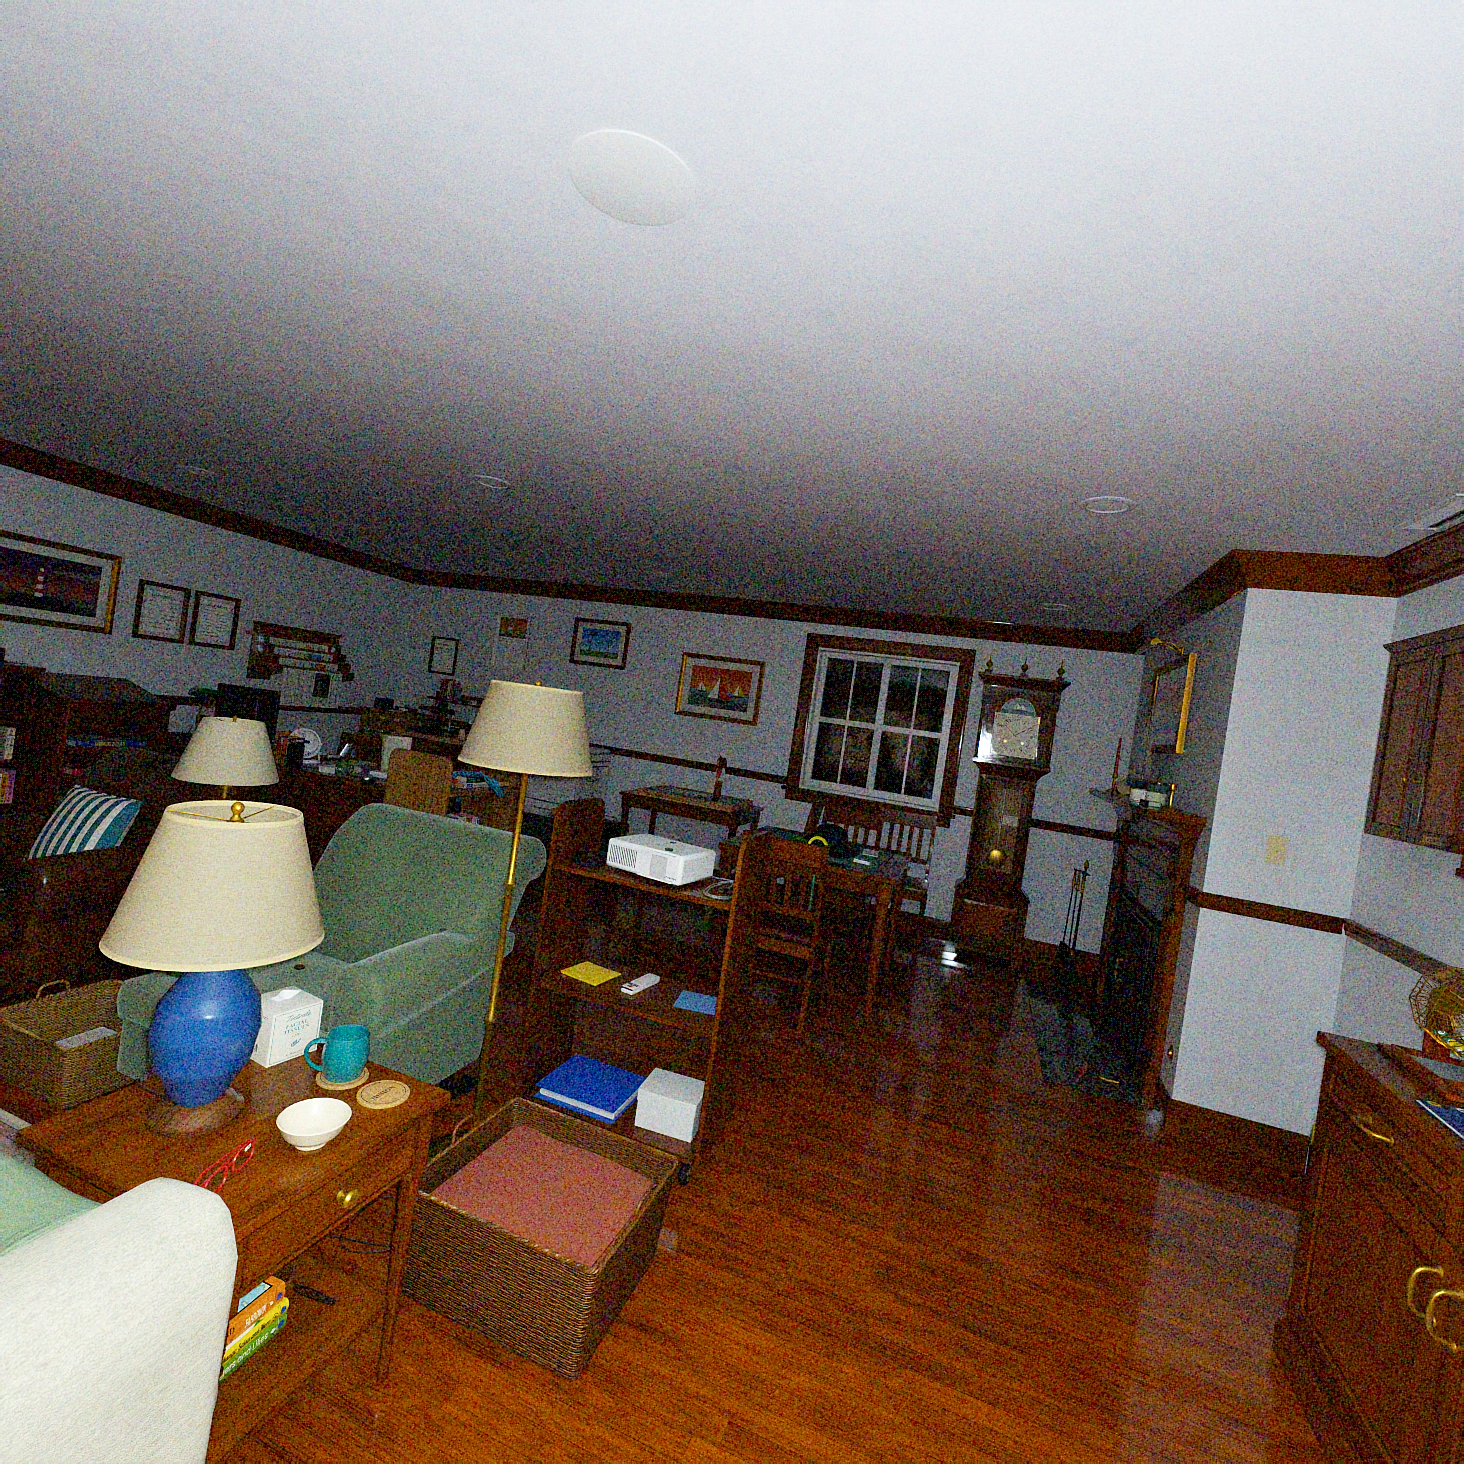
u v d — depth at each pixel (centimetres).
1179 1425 169.3
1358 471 212.0
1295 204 119.1
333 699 631.9
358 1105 145.9
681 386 220.3
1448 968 174.1
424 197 149.1
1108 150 113.9
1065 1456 157.8
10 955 250.8
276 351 237.7
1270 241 127.9
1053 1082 338.8
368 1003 204.4
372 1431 142.5
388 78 120.1
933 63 103.5
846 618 587.3
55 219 177.5
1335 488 225.9
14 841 302.2
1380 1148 165.2
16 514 434.6
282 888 131.1
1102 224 129.6
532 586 682.9
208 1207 88.0
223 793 283.1
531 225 153.2
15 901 256.1
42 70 129.3
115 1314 76.3
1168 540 299.1
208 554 541.9
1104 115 107.9
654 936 466.5
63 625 460.9
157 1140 127.7
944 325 168.1
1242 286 140.5
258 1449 136.4
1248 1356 192.8
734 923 222.3
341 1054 150.5
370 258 174.6
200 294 205.6
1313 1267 187.0
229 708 485.3
